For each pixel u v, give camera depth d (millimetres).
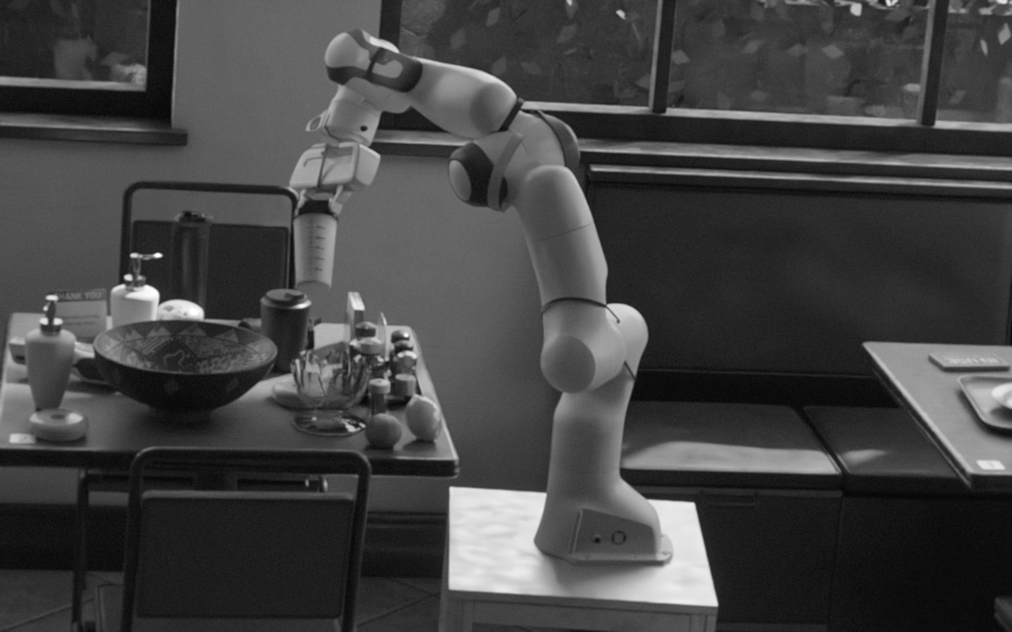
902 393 5178
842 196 5905
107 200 5750
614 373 4475
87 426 4593
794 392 6035
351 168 4813
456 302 5910
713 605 4389
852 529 5632
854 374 5973
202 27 5688
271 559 4215
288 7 5703
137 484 4117
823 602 5664
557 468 4532
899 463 5650
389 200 5834
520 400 5984
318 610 4273
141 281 4957
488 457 6007
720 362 5919
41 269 5767
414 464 4615
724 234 5874
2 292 5768
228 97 5732
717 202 5862
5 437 4562
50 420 4580
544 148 4535
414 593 5946
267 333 4981
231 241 5620
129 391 4623
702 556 4588
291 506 4174
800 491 5587
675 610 4388
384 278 5874
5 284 5765
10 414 4672
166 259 5604
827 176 5895
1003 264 5979
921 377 5272
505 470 6019
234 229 5622
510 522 4669
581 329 4420
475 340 5937
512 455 6013
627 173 5802
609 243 5845
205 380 4588
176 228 5142
